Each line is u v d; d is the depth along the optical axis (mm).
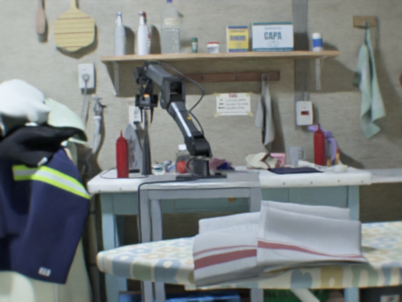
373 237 1109
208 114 3348
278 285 919
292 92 3368
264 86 3316
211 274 925
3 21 3263
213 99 3345
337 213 1132
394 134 3408
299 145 3381
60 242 2502
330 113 3384
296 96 3365
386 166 3413
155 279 977
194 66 3331
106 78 3309
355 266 909
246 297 3119
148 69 2721
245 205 2791
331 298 3020
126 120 3325
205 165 2414
